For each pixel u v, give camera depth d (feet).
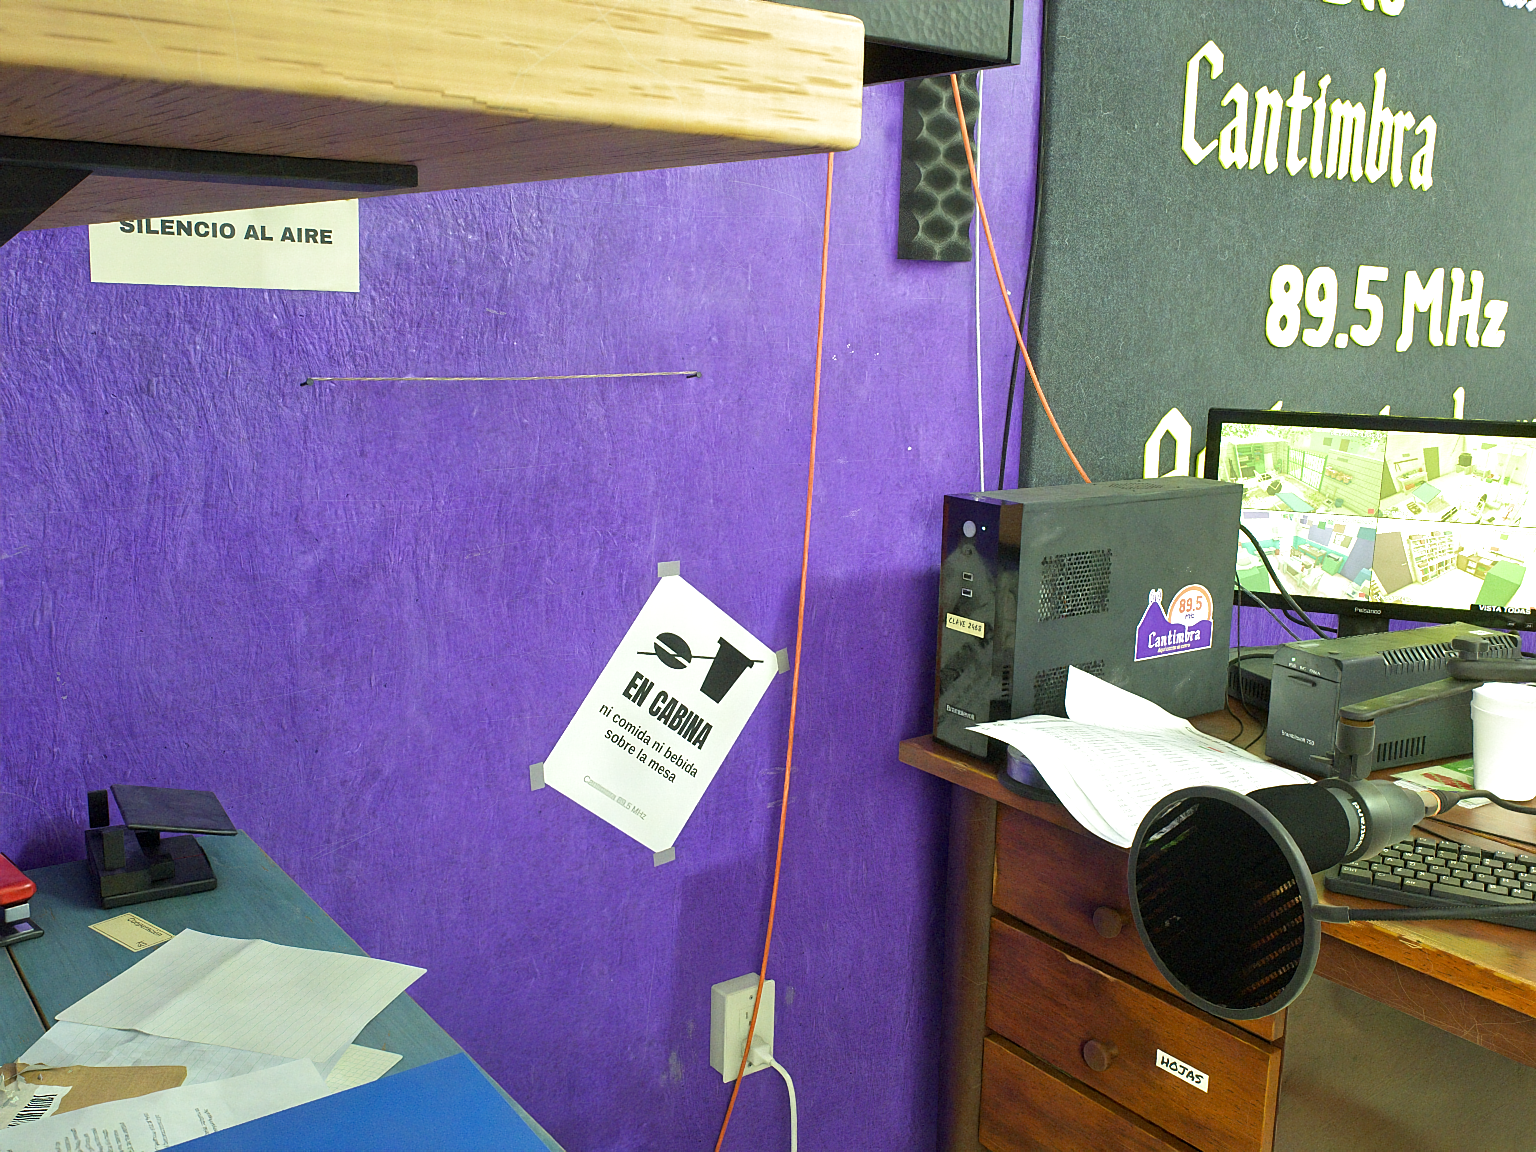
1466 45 7.908
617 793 5.504
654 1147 5.911
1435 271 8.071
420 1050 3.210
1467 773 5.245
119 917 3.837
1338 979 4.292
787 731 5.958
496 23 0.614
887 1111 6.708
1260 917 3.103
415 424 4.779
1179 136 6.648
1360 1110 4.901
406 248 4.660
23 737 4.227
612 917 5.591
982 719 5.234
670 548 5.462
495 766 5.174
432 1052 3.203
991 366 6.297
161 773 4.480
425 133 0.705
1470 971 3.763
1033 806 4.975
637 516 5.351
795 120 0.713
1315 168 7.263
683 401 5.386
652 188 5.156
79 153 0.787
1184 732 5.658
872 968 6.489
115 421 4.230
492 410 4.934
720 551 5.602
